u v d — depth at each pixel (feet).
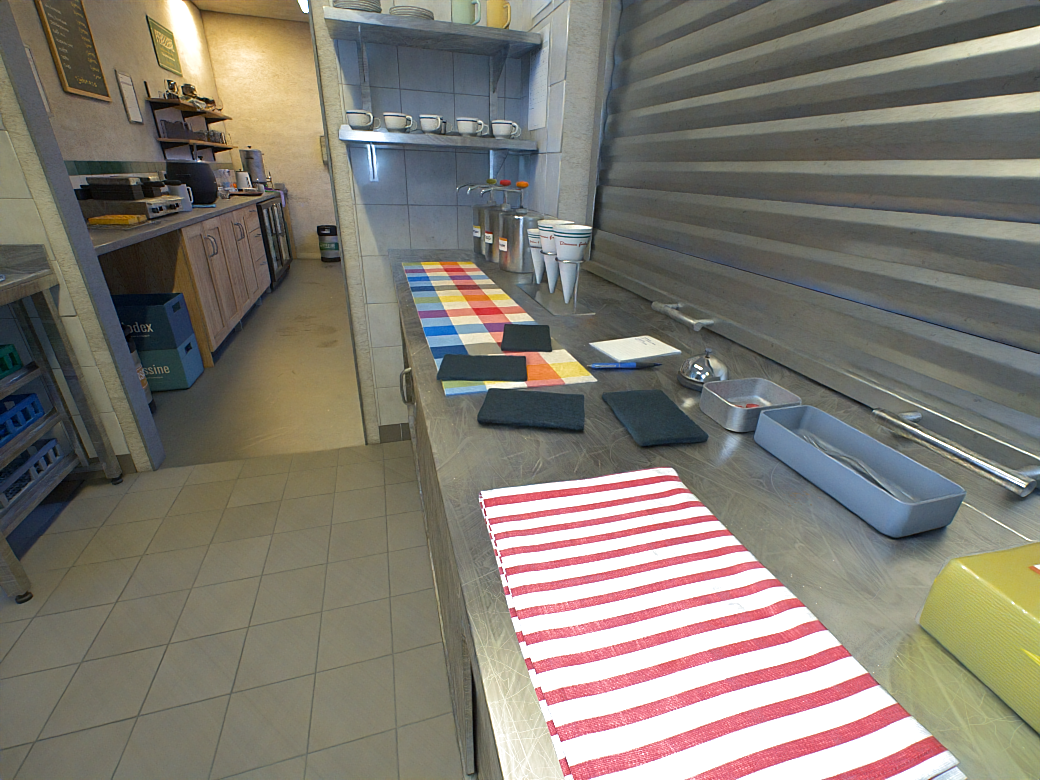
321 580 5.103
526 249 5.168
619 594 1.264
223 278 11.290
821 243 2.670
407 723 3.825
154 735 3.680
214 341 10.219
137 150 11.766
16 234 5.260
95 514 5.913
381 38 5.221
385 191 6.168
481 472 1.782
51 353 5.820
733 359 2.995
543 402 2.280
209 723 3.773
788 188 2.868
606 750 0.917
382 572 5.234
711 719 0.981
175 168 11.905
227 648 4.356
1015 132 1.841
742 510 1.632
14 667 4.125
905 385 2.268
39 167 5.103
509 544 1.408
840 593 1.317
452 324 3.421
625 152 4.645
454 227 6.610
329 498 6.357
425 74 5.768
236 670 4.174
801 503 1.680
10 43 4.751
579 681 1.040
